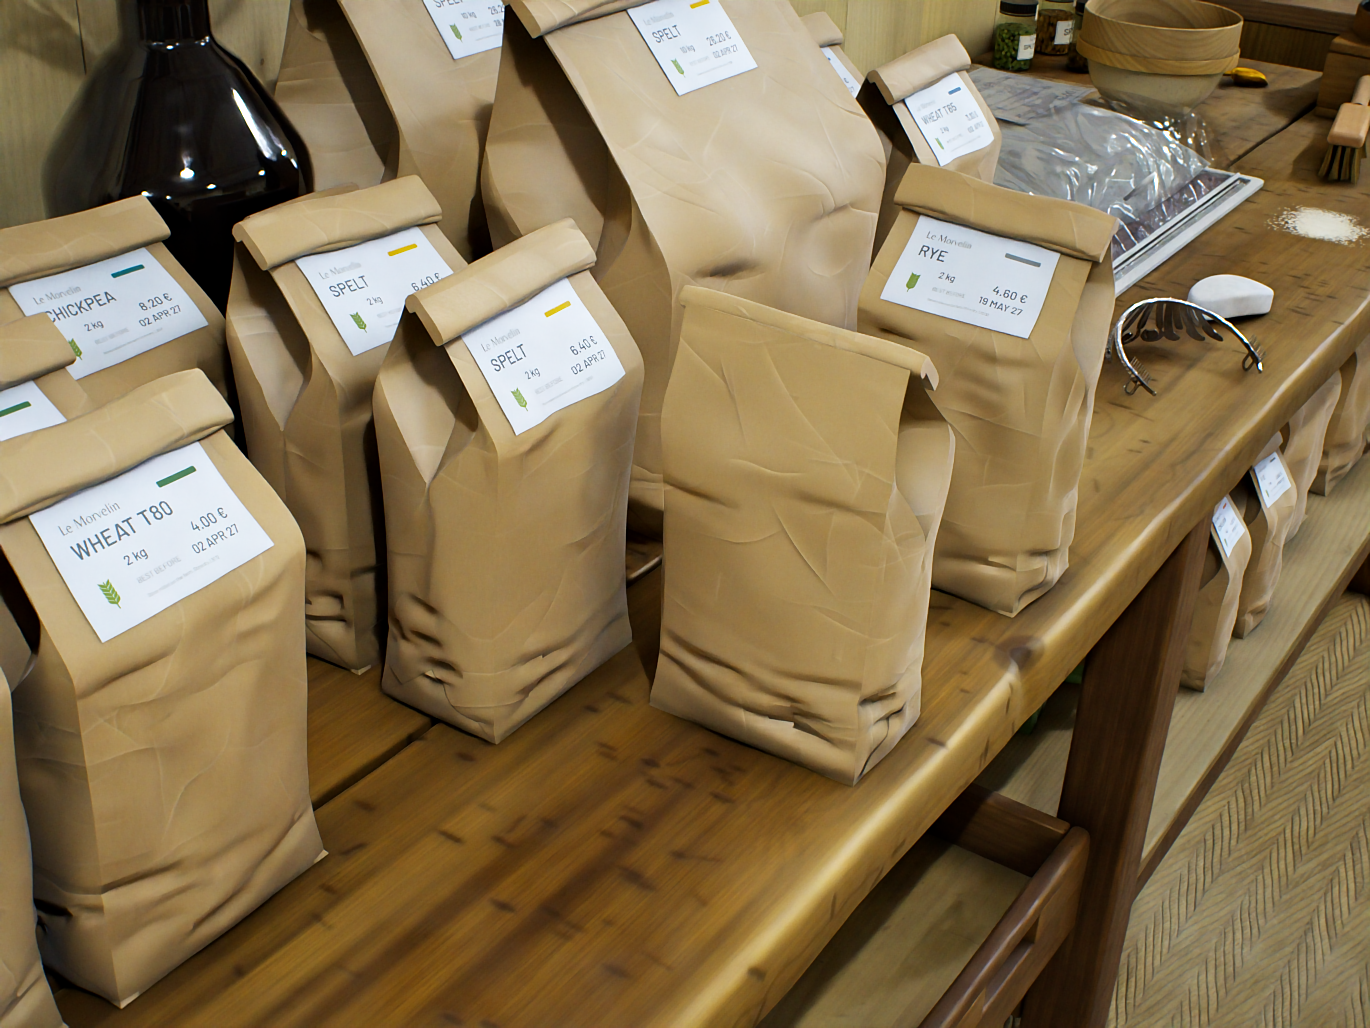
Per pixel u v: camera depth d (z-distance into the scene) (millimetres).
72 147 1164
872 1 2325
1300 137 2304
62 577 763
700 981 877
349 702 1080
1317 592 2262
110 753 785
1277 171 2164
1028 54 2546
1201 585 1989
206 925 874
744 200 1250
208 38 1180
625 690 1103
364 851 957
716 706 1048
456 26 1354
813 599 981
